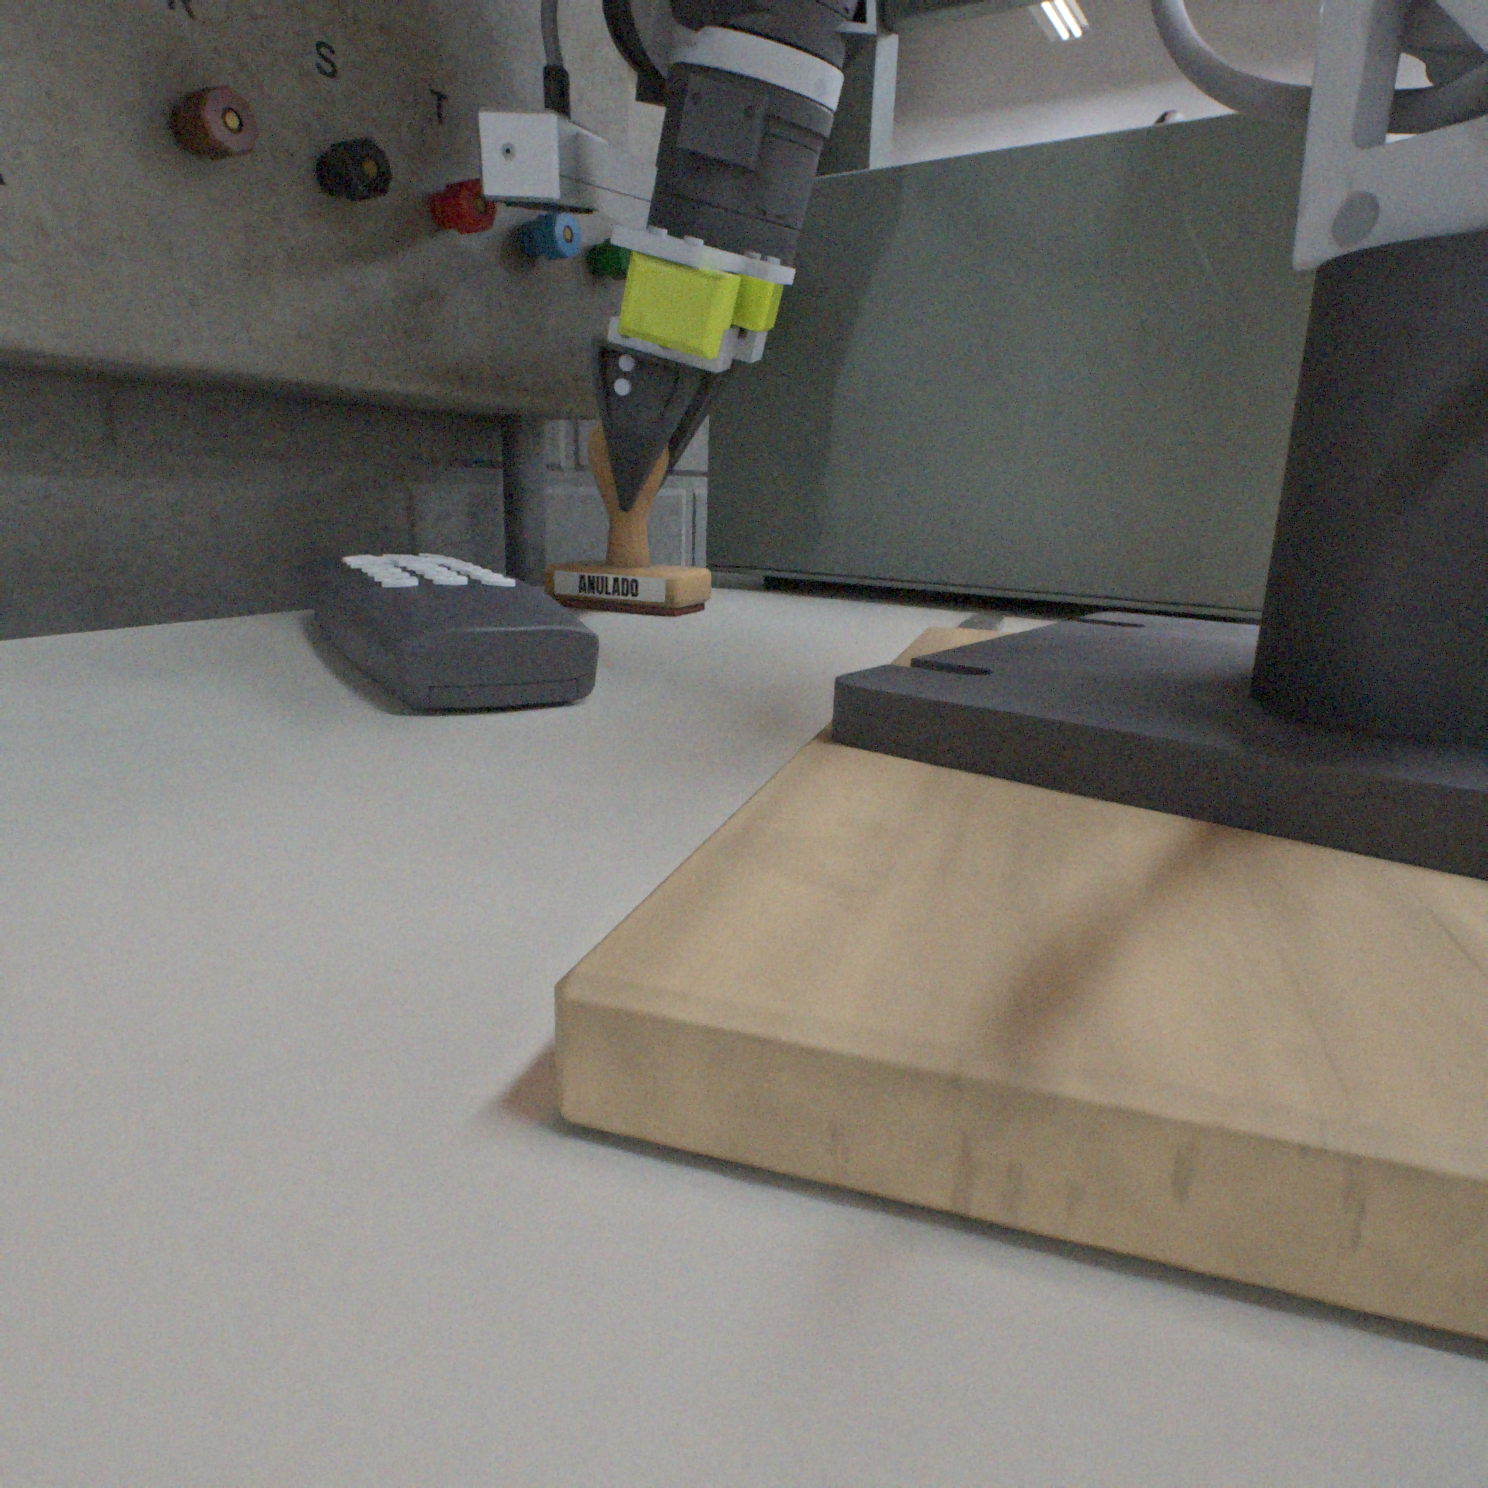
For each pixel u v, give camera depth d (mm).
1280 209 336
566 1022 76
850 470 440
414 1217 70
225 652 280
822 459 446
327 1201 71
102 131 284
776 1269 66
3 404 337
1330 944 85
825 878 96
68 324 284
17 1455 52
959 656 170
